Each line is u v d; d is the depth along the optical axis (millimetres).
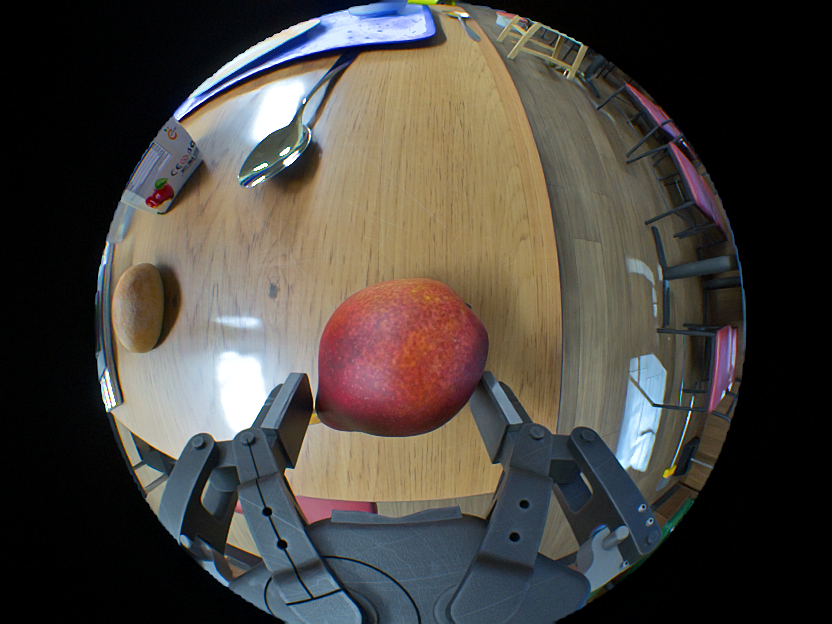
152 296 108
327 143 138
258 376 135
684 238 1025
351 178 139
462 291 144
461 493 144
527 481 50
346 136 139
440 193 143
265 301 135
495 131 146
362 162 140
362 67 139
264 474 51
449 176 144
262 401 135
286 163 125
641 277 969
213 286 132
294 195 136
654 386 980
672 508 760
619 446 960
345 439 139
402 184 141
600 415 945
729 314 783
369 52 139
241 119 131
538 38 975
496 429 85
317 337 138
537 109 932
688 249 1028
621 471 51
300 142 132
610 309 947
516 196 147
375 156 140
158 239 126
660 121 505
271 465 54
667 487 1038
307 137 128
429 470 142
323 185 138
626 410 960
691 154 586
